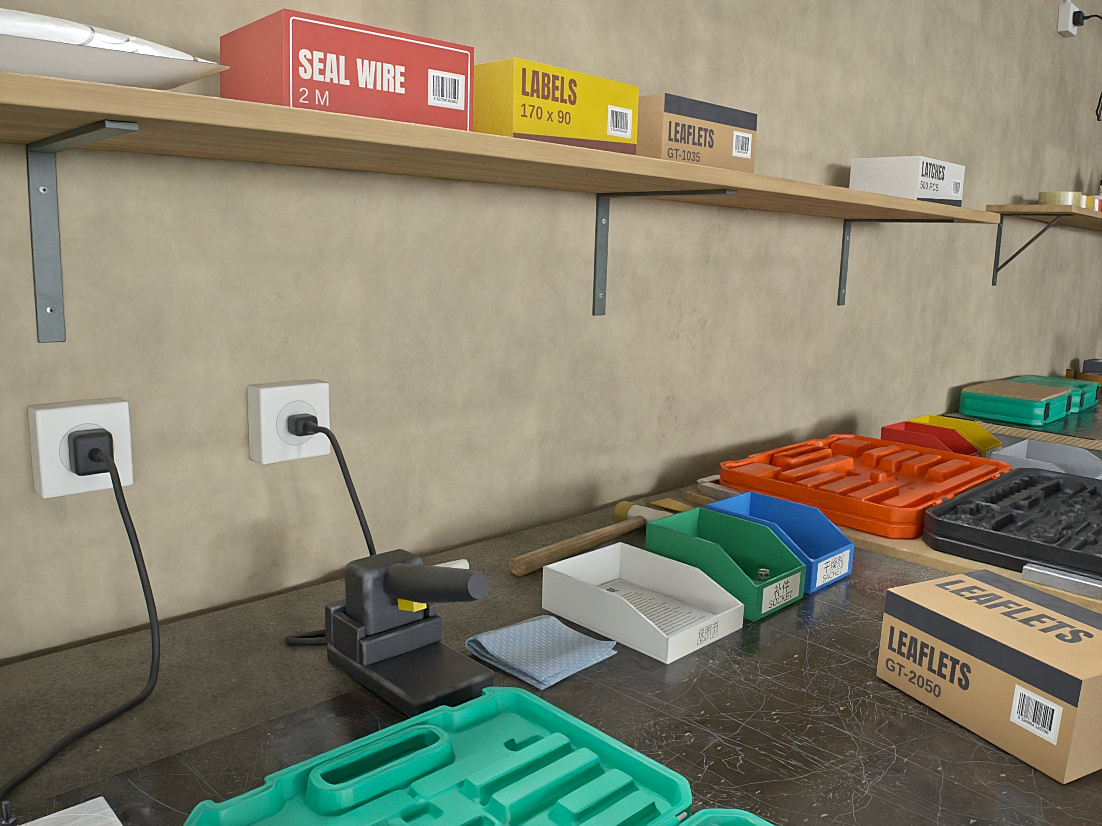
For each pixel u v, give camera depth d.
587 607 0.923
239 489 0.960
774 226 1.617
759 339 1.638
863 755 0.697
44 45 0.573
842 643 0.904
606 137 0.993
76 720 0.709
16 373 0.787
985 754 0.698
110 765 0.649
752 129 1.183
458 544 1.195
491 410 1.200
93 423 0.810
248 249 0.925
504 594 1.013
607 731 0.726
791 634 0.924
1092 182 3.001
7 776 0.627
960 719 0.741
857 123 1.776
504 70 0.893
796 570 1.003
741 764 0.682
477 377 1.174
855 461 1.571
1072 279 2.987
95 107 0.568
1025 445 1.687
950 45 2.035
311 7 0.930
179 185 0.864
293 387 0.950
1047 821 0.611
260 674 0.803
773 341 1.673
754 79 1.506
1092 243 3.103
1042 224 2.678
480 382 1.179
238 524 0.965
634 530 1.260
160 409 0.886
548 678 0.804
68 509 0.836
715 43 1.417
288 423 0.944
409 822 0.584
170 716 0.723
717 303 1.527
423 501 1.142
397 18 1.005
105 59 0.604
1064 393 2.288
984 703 0.718
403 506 1.121
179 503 0.914
